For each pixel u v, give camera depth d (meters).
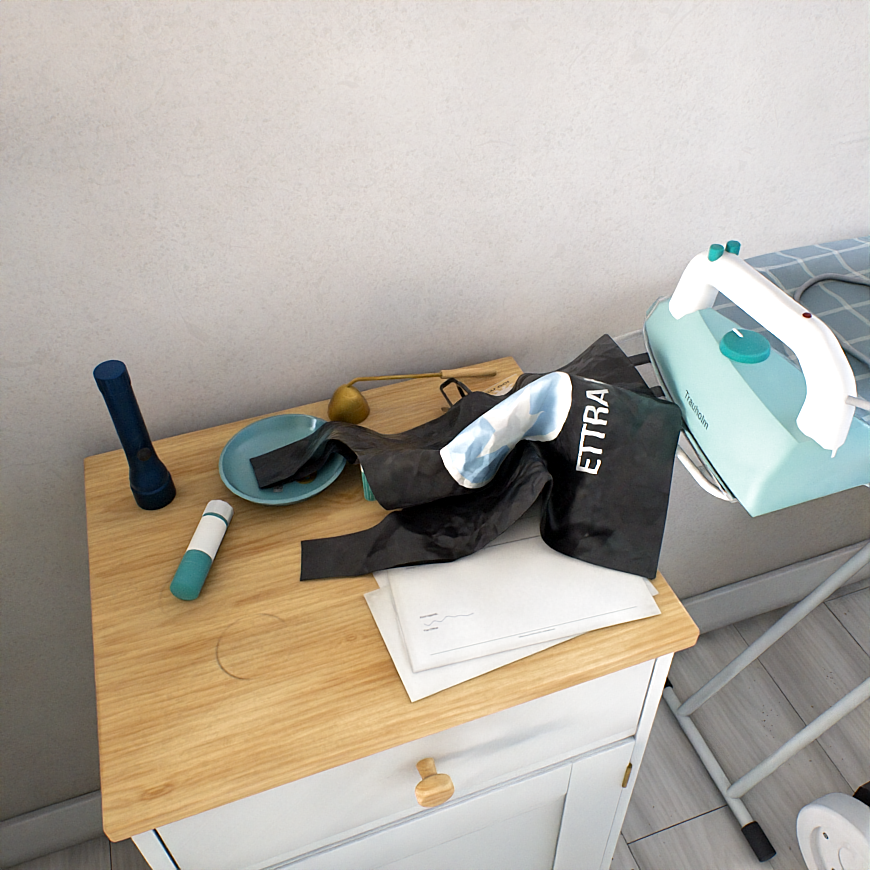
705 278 0.724
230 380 0.873
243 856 0.706
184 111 0.686
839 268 0.925
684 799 1.359
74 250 0.730
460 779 0.749
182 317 0.807
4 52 0.618
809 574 1.572
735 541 1.432
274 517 0.785
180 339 0.822
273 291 0.822
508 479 0.779
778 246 1.012
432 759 0.703
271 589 0.724
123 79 0.656
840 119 0.918
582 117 0.811
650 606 0.697
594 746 0.806
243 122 0.708
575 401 0.729
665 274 0.980
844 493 1.450
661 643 0.676
